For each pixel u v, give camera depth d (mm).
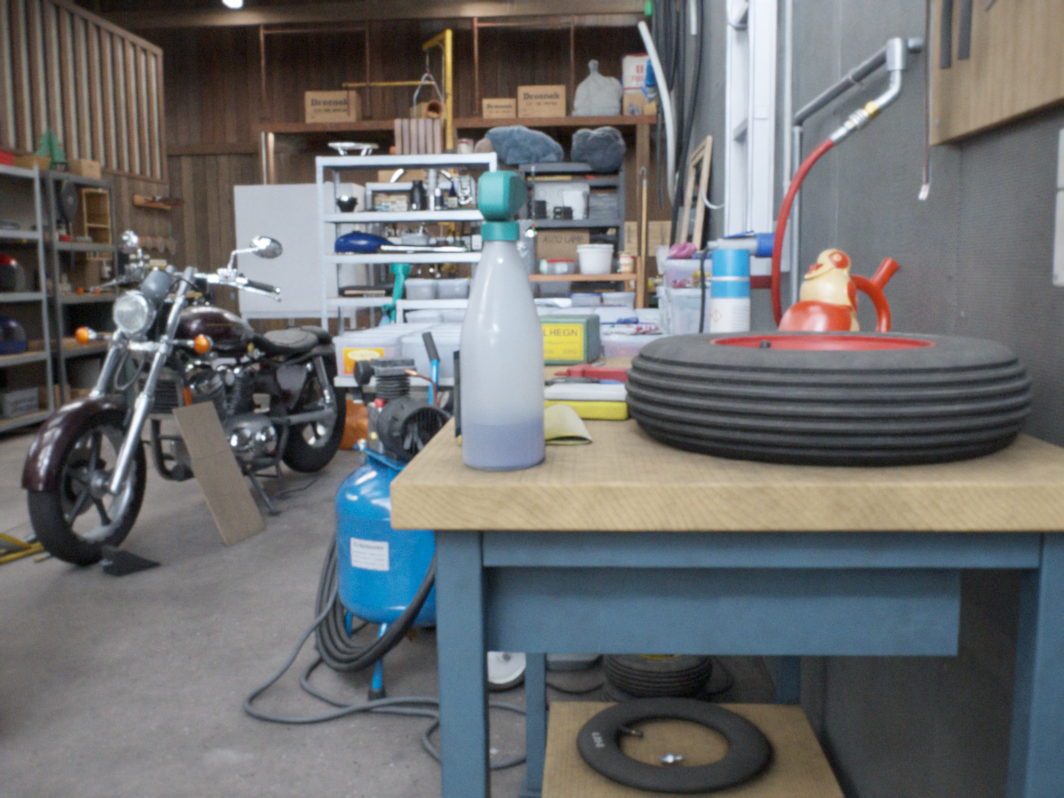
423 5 9947
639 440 948
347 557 2402
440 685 821
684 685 2166
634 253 11248
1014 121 1014
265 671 2554
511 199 806
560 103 10175
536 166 6603
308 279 7733
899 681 1408
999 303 1058
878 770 1509
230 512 3831
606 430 1010
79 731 2213
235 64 11271
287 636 2803
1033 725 795
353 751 2118
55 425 3286
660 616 867
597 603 869
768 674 2475
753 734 1707
